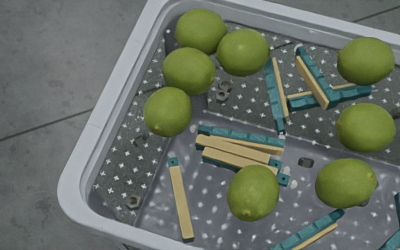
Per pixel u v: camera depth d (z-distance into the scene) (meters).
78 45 0.872
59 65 0.856
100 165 0.510
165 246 0.444
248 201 0.442
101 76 0.846
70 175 0.473
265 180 0.443
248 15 0.568
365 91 0.533
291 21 0.556
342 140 0.493
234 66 0.517
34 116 0.816
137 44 0.533
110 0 0.912
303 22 0.550
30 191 0.764
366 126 0.468
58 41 0.876
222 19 0.536
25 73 0.850
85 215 0.457
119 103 0.521
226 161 0.495
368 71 0.508
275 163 0.504
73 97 0.830
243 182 0.446
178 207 0.476
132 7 0.905
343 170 0.442
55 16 0.898
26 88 0.838
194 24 0.515
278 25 0.567
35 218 0.746
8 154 0.789
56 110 0.820
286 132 0.529
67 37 0.879
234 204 0.453
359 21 0.889
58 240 0.733
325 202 0.469
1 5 0.909
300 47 0.556
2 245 0.730
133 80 0.530
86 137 0.489
